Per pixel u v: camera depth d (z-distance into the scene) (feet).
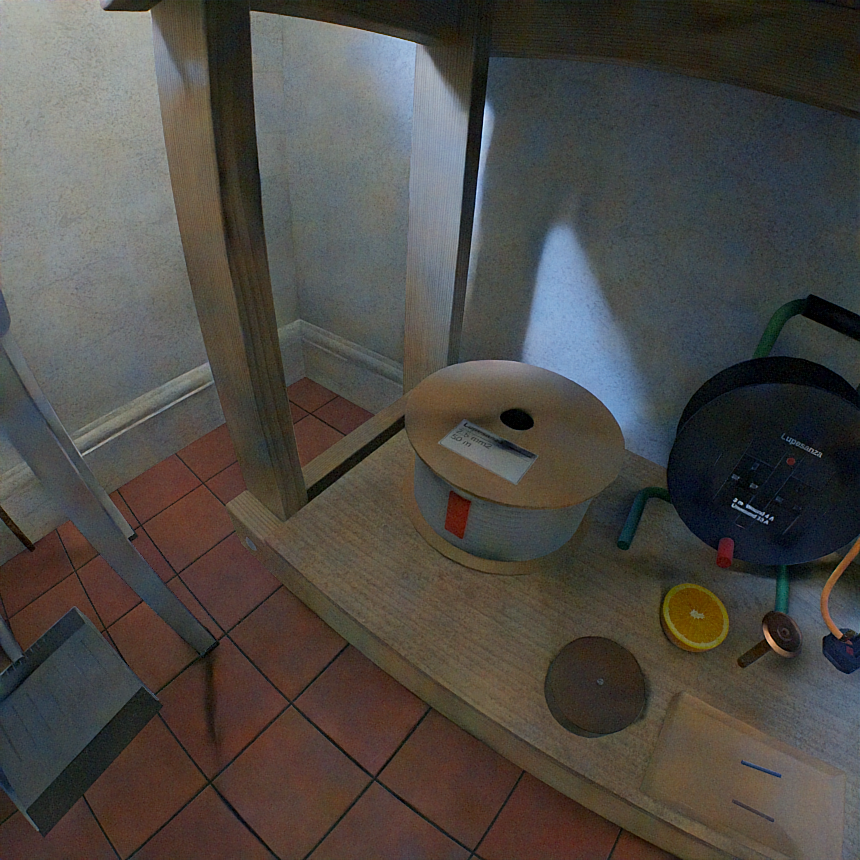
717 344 1.589
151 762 1.288
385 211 2.342
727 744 0.903
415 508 1.626
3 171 1.293
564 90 1.451
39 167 1.423
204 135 0.764
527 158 1.709
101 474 2.328
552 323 2.063
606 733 0.912
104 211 1.798
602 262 1.751
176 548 2.177
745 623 1.230
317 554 1.442
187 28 0.630
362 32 1.793
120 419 2.335
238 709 1.547
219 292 1.037
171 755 1.331
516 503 1.181
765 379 1.180
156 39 0.703
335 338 3.178
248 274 1.000
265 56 2.069
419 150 1.621
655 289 1.659
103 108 1.532
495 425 1.456
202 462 2.742
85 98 1.437
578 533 1.558
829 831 0.642
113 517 2.012
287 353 3.362
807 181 1.079
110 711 1.402
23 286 1.596
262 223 0.965
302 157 2.506
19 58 1.110
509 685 1.107
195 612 1.889
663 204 1.464
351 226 2.559
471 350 2.472
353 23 0.991
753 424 1.095
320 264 2.916
